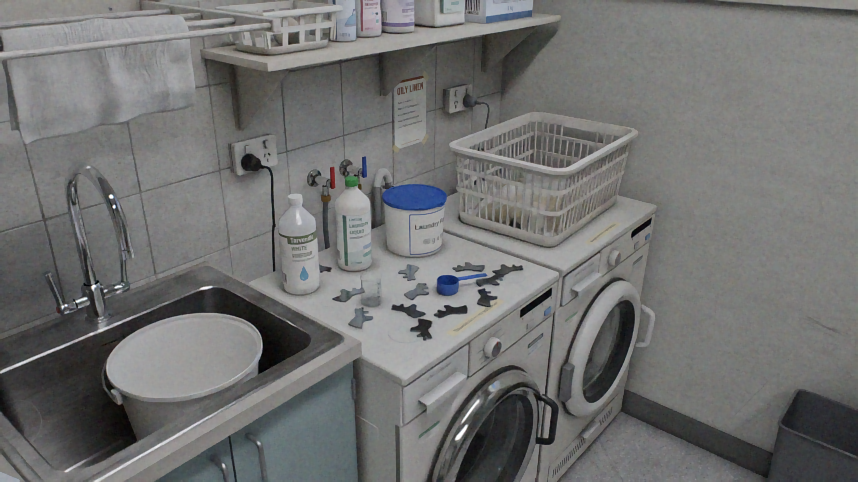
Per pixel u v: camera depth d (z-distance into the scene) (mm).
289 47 1439
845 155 1795
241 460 1211
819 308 1963
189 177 1555
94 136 1361
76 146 1339
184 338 1448
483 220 1952
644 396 2461
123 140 1410
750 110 1912
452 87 2201
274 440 1263
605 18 2100
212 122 1560
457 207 2122
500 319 1552
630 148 2185
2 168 1248
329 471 1423
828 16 1719
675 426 2404
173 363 1451
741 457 2273
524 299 1616
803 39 1771
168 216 1542
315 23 1467
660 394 2413
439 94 2171
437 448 1524
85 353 1349
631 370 2461
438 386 1419
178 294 1497
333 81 1809
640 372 2439
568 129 2310
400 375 1323
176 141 1504
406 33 1743
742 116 1931
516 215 1896
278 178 1758
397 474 1436
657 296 2295
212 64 1518
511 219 1898
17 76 916
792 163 1885
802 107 1824
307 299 1587
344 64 1822
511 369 1665
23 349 1297
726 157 1997
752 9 1826
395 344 1420
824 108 1791
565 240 1905
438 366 1403
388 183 2037
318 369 1263
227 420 1121
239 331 1430
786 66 1817
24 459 1030
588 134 2267
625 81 2124
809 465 1864
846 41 1711
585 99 2233
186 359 1464
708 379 2270
